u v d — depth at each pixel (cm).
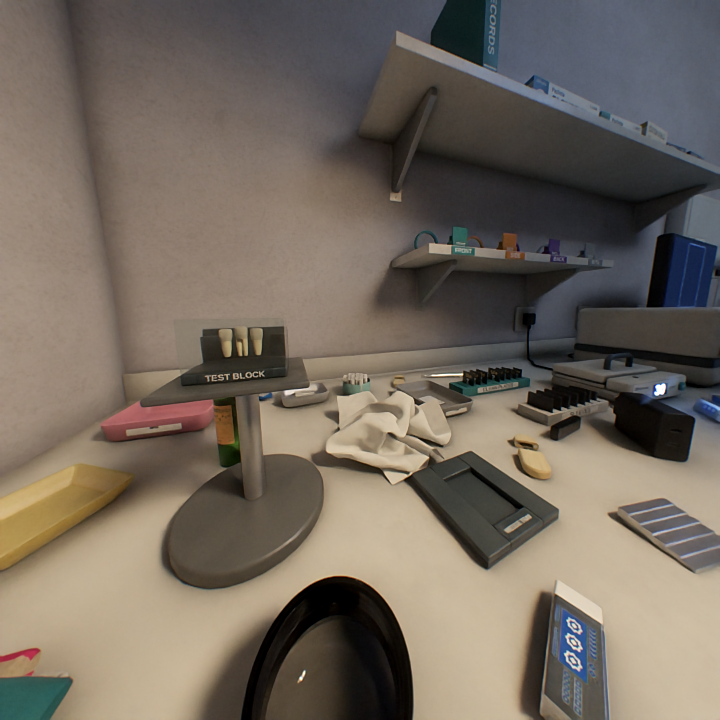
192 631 12.8
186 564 15.1
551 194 75.5
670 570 15.4
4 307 26.3
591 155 61.1
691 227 95.7
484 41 40.6
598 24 73.0
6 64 27.8
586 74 74.0
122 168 41.1
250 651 12.0
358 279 57.8
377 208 57.1
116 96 39.7
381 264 59.3
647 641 12.2
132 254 43.0
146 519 19.7
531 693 10.6
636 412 29.5
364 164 54.8
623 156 61.7
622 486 22.6
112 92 39.5
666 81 87.5
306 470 23.6
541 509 19.1
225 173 46.1
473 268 62.6
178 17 41.0
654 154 61.0
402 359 63.4
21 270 28.2
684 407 39.9
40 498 21.2
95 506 19.8
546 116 48.4
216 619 13.3
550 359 77.3
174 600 14.2
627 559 16.1
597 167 66.4
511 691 10.7
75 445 30.8
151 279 44.4
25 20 30.2
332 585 11.9
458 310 69.2
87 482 22.9
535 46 66.3
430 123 49.9
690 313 49.6
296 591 14.5
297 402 41.4
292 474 22.9
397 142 54.4
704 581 14.8
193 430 33.6
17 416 26.9
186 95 42.7
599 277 89.2
